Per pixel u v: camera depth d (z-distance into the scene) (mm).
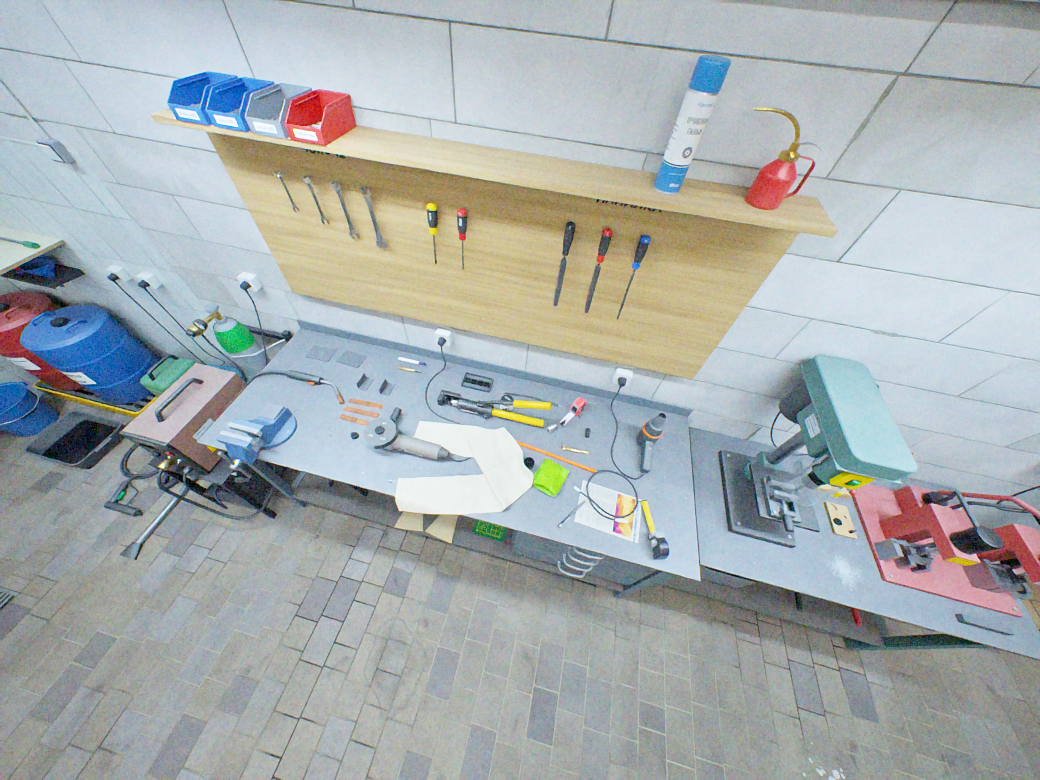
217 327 1722
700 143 891
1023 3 638
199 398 1643
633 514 1375
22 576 1879
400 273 1400
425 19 842
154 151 1297
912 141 800
